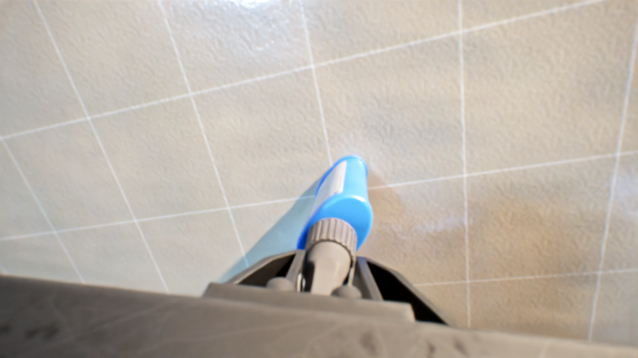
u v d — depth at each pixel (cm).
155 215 19.4
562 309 17.7
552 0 12.4
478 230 16.6
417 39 13.6
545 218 15.8
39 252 22.2
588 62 13.0
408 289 7.3
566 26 12.6
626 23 12.3
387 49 13.9
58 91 17.1
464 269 17.6
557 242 16.2
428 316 6.9
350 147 15.9
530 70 13.4
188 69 15.6
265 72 15.1
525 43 13.0
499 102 14.0
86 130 17.8
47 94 17.3
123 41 15.5
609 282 16.6
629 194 14.7
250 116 16.0
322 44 14.2
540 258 16.7
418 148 15.4
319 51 14.3
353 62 14.3
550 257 16.6
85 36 15.7
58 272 22.7
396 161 15.8
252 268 7.6
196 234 19.5
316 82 14.9
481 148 14.9
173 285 21.5
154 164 18.0
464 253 17.2
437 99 14.4
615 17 12.3
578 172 14.7
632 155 14.1
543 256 16.6
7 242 22.3
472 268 17.5
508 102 14.0
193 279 21.0
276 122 15.9
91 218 20.2
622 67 12.9
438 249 17.4
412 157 15.6
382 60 14.1
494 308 18.3
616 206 15.0
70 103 17.3
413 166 15.8
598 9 12.2
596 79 13.2
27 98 17.5
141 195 18.9
